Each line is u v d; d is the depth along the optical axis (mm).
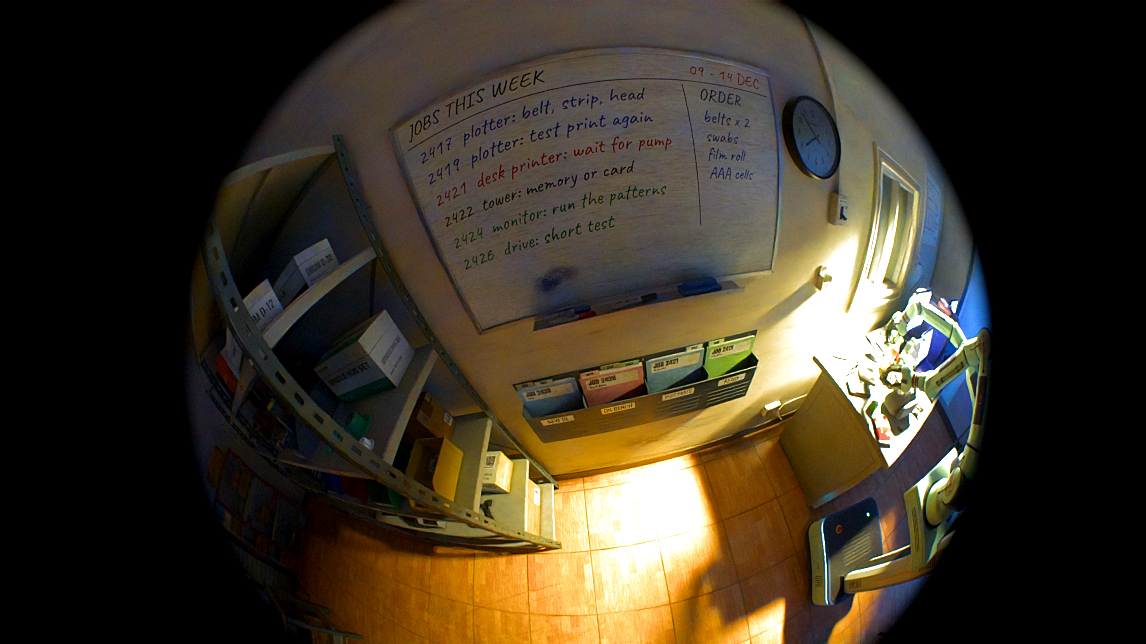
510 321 660
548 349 758
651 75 260
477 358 754
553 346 752
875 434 479
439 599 900
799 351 892
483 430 820
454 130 311
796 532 827
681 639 617
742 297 679
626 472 1454
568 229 508
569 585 986
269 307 182
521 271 566
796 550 750
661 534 1115
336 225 370
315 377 573
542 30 168
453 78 223
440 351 651
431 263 524
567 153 390
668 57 219
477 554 1171
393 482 361
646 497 1303
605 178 433
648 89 287
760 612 576
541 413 945
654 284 622
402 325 631
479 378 816
